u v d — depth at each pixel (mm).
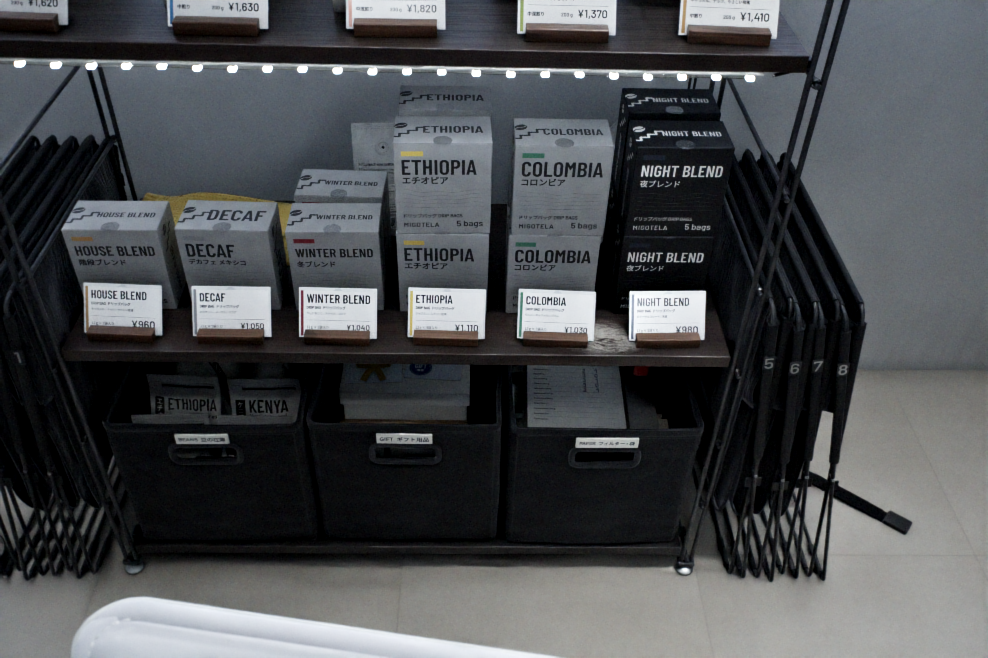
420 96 1107
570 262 1129
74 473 1240
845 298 1112
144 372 1356
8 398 1120
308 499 1312
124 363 1398
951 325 1718
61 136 1431
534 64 876
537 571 1412
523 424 1375
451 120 1062
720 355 1129
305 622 331
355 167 1237
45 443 1170
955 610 1380
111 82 1374
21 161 1270
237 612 333
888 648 1329
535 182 1055
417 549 1372
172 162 1465
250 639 330
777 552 1442
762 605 1377
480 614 1352
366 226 1107
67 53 861
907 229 1573
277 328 1144
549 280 1147
